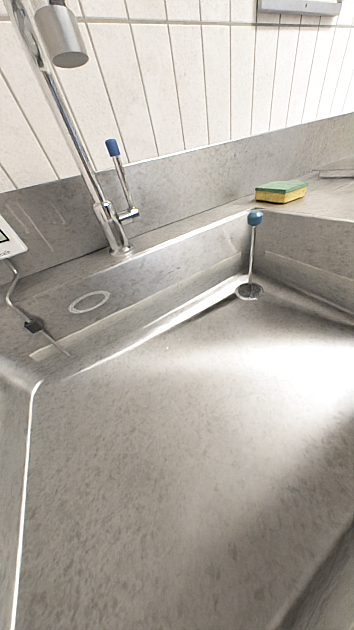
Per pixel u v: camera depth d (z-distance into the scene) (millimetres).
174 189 405
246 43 355
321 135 548
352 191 403
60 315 308
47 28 106
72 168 317
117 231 324
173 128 364
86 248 373
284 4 344
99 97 292
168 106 342
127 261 322
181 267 390
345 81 519
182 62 321
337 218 298
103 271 309
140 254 330
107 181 335
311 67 447
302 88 462
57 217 324
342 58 478
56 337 324
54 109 224
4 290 315
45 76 207
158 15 280
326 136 560
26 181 297
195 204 449
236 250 453
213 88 364
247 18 337
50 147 292
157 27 286
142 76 305
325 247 329
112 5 254
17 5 164
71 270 330
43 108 268
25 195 290
